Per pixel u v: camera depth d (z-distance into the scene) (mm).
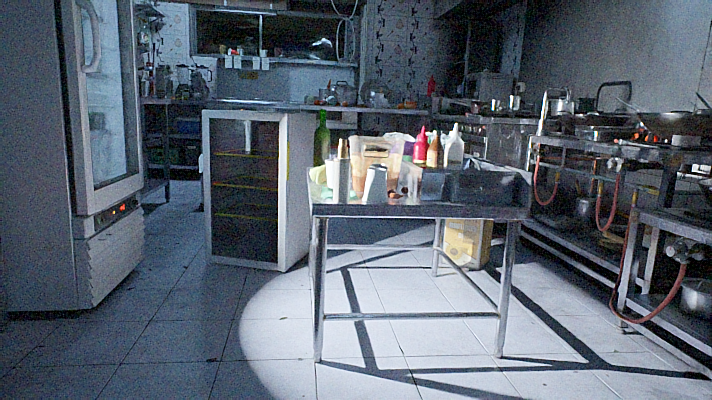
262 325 1953
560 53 3914
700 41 2567
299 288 2365
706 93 2519
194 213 3839
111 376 1558
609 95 3291
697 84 2578
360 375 1621
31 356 1655
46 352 1684
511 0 4576
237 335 1861
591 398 1556
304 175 2706
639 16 3024
